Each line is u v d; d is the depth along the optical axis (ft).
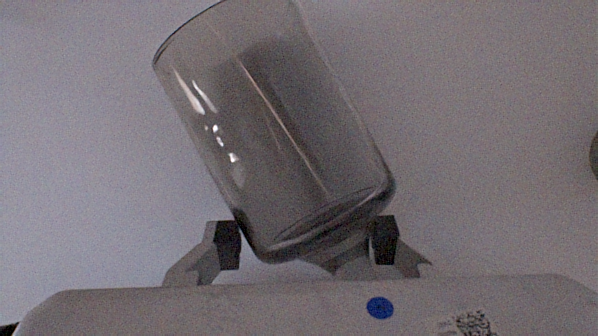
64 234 0.773
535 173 0.709
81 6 0.756
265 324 0.450
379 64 0.722
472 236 0.720
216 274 0.621
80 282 0.774
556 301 0.459
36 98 0.768
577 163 0.704
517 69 0.706
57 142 0.768
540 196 0.710
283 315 0.458
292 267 0.745
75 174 0.768
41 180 0.773
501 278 0.492
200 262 0.577
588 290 0.468
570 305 0.453
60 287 0.777
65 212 0.772
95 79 0.759
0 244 0.783
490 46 0.707
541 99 0.704
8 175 0.777
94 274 0.772
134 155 0.758
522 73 0.705
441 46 0.713
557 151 0.706
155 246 0.761
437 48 0.714
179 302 0.477
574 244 0.709
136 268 0.765
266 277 0.749
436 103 0.717
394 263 0.624
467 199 0.719
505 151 0.712
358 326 0.444
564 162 0.705
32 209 0.776
